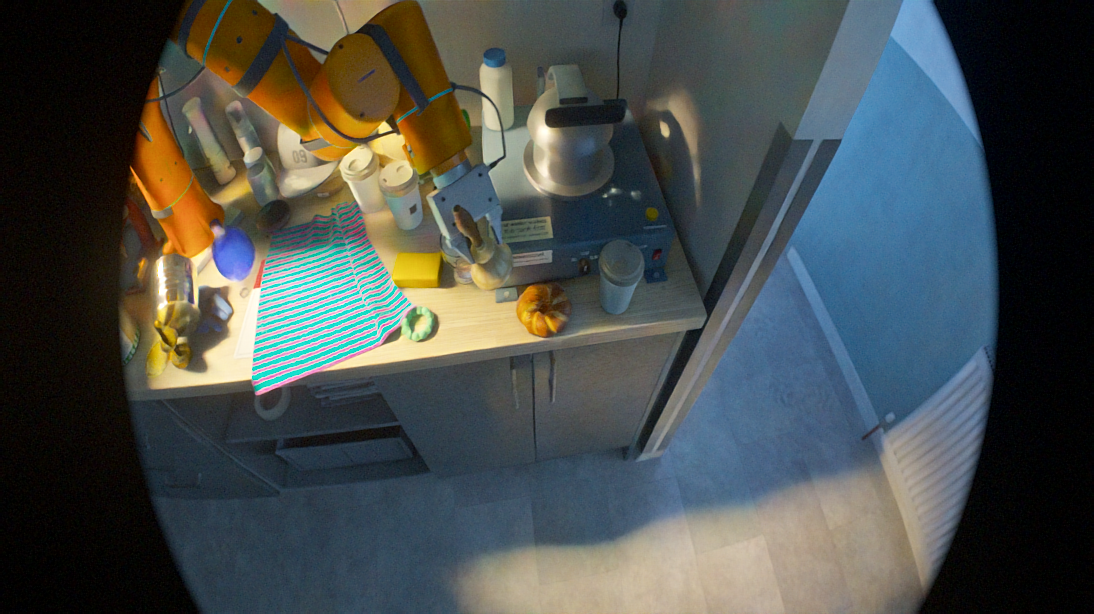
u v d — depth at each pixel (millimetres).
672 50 954
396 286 820
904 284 1430
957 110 1095
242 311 785
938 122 1193
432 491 1484
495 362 888
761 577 1356
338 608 1258
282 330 762
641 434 1494
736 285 817
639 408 1216
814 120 553
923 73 1222
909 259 1397
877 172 1514
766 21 597
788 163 603
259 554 1316
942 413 1187
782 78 579
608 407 1170
